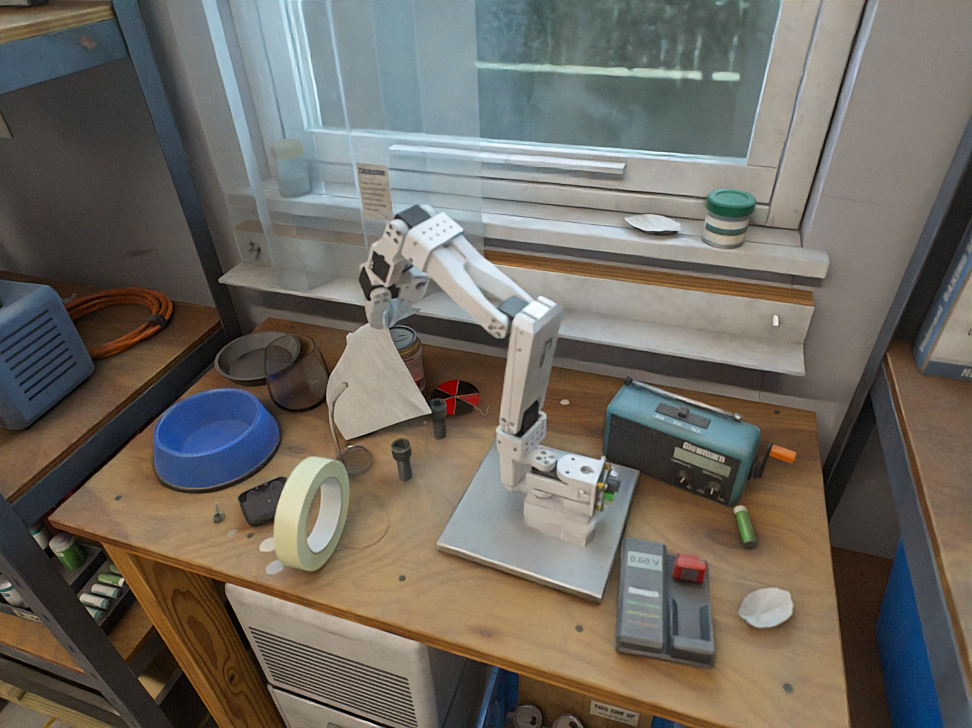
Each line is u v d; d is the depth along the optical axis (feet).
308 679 3.520
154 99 2.685
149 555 2.363
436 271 1.962
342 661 3.224
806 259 2.355
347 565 2.248
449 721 3.675
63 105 3.164
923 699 2.055
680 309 2.611
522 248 2.816
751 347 2.524
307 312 3.476
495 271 2.006
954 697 1.425
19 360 2.552
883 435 2.159
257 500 2.376
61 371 2.748
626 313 2.704
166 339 3.189
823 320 2.572
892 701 2.357
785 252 2.398
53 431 2.663
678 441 2.332
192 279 3.613
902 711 2.243
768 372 2.791
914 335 2.315
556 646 1.988
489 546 2.241
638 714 3.893
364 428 2.676
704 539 2.292
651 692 1.867
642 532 2.324
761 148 2.416
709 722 1.808
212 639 3.346
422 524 2.383
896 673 2.334
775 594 2.074
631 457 2.507
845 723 1.784
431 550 2.288
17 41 2.136
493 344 3.193
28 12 2.349
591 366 3.079
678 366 2.921
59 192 3.538
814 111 2.277
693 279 2.602
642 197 2.660
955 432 1.947
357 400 2.649
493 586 2.164
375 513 2.431
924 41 1.946
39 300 2.611
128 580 2.840
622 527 2.293
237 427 2.806
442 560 2.253
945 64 1.962
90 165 3.344
